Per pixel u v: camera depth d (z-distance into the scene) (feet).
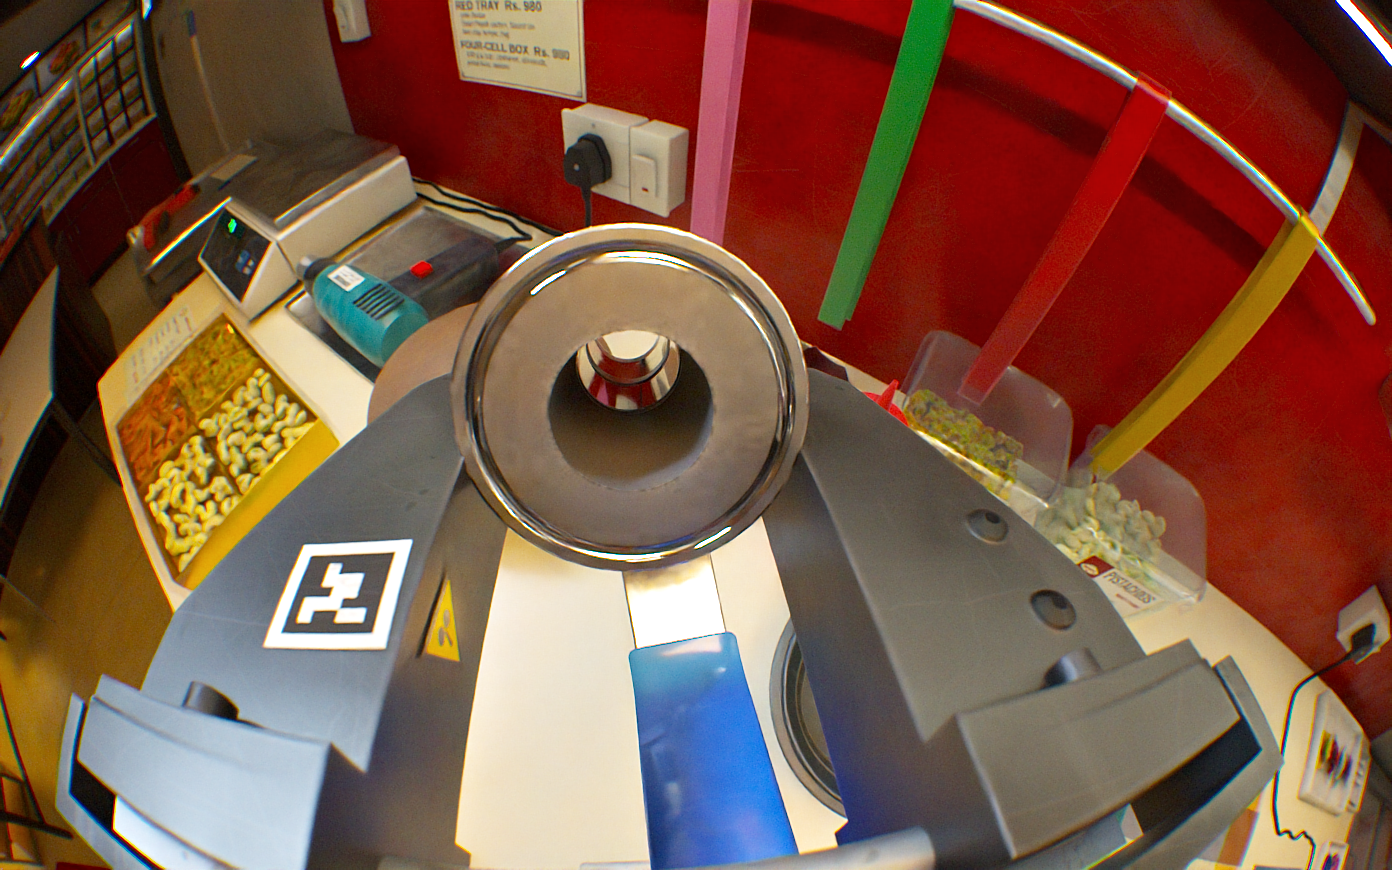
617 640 1.195
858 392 0.299
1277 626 1.176
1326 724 0.879
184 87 3.558
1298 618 1.072
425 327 1.309
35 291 2.539
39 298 2.338
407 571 0.168
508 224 2.052
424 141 2.056
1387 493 0.551
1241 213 0.671
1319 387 0.708
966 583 0.181
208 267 1.724
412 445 0.229
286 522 0.180
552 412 0.235
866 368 1.707
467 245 1.712
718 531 0.257
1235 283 0.782
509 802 0.959
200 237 2.291
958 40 0.842
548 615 1.213
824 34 0.991
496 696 1.091
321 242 1.782
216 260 1.706
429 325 1.311
